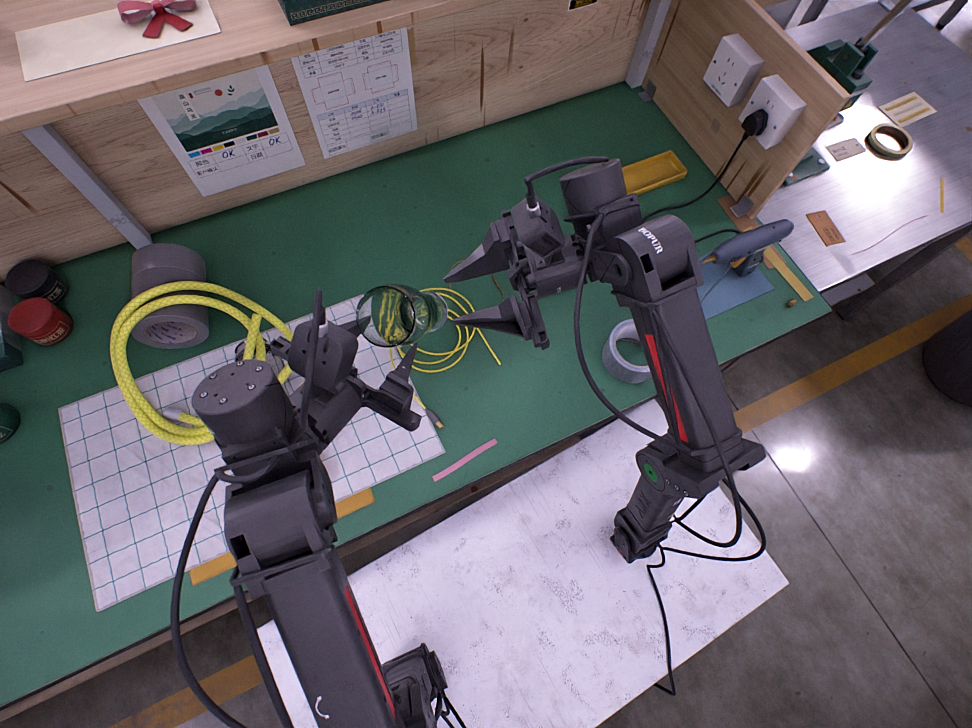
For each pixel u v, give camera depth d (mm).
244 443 387
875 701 1479
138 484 841
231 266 1010
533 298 552
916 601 1589
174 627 362
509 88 1118
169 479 846
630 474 956
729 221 1102
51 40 599
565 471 954
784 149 964
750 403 1825
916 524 1681
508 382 938
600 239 517
